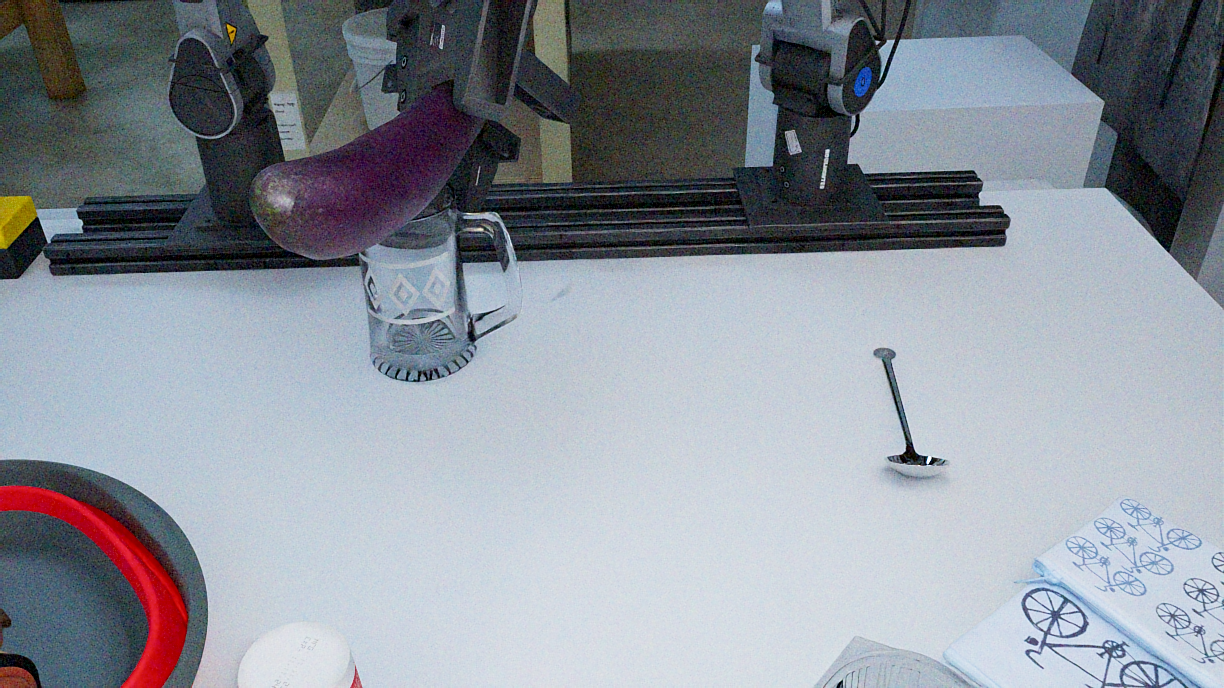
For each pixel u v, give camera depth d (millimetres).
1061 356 837
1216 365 823
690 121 3188
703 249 979
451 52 573
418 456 750
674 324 887
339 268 978
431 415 789
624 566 657
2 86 3563
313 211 382
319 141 2492
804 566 654
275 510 706
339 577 654
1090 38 1997
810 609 625
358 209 398
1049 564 624
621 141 3071
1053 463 730
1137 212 2154
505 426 777
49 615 628
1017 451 742
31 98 3462
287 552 673
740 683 582
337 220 390
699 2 4222
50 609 632
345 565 663
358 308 919
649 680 585
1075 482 714
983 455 739
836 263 968
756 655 598
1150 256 967
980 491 708
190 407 804
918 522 685
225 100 891
